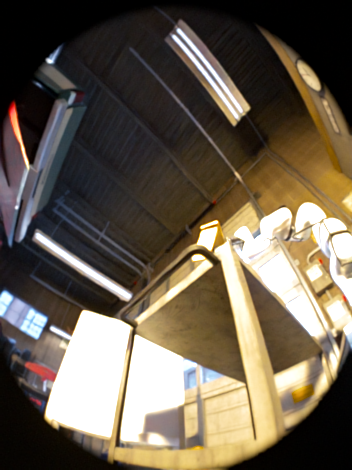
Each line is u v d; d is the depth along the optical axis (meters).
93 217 4.473
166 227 4.558
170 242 5.112
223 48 2.856
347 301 1.329
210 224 0.650
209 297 0.560
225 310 0.596
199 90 3.206
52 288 5.667
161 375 0.956
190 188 4.361
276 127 3.516
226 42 2.771
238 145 3.796
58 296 6.167
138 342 1.056
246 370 0.278
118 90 3.248
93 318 1.051
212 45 2.816
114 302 6.040
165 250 4.742
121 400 0.500
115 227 4.934
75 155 3.962
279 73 2.742
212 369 0.883
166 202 4.536
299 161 2.605
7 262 5.354
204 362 0.833
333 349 1.245
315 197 2.097
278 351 0.779
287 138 3.110
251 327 0.311
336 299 1.355
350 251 0.540
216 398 1.837
